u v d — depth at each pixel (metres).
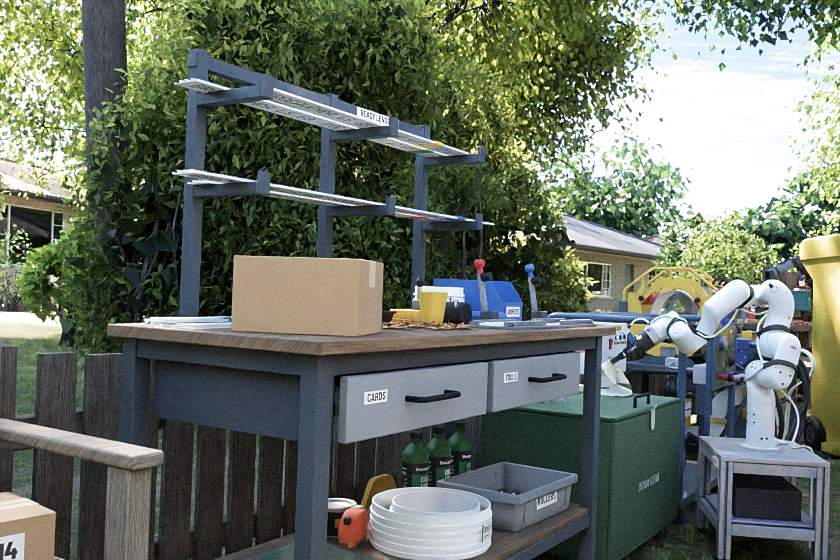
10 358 1.768
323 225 2.211
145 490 1.297
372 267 1.590
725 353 3.782
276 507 2.433
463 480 2.374
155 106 5.155
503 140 6.975
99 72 5.548
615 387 3.166
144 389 1.668
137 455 1.263
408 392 1.589
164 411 1.657
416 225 2.596
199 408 1.603
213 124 5.065
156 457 1.288
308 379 1.401
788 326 2.985
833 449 4.796
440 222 2.548
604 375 3.216
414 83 5.987
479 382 1.819
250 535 2.348
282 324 1.518
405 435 2.985
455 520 1.925
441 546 1.916
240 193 1.746
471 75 7.009
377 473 2.864
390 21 5.813
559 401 2.925
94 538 1.925
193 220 1.828
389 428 1.539
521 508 2.172
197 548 2.187
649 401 2.941
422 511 2.159
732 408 3.930
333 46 6.031
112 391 1.957
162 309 5.487
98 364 1.924
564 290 7.216
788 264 6.240
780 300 2.971
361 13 5.836
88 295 5.130
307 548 1.391
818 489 2.770
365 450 2.790
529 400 2.030
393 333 1.667
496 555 1.970
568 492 2.405
